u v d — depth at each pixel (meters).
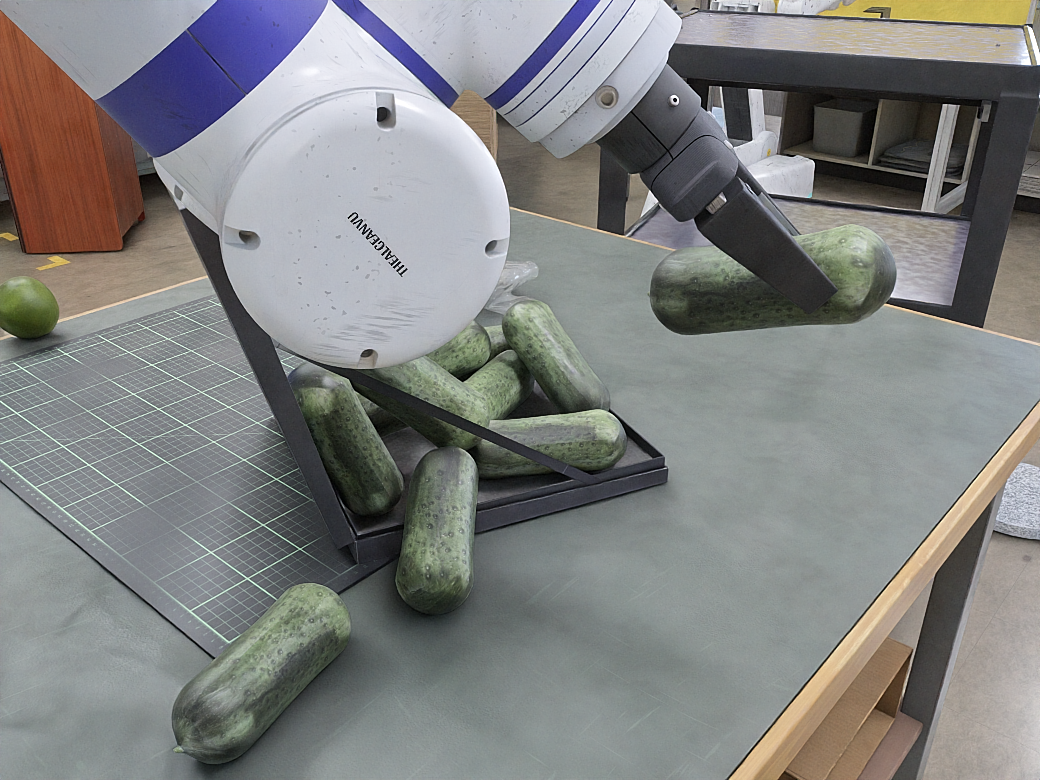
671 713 0.617
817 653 0.667
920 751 1.357
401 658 0.661
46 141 3.585
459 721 0.611
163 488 0.844
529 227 1.525
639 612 0.705
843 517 0.814
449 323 0.339
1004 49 1.553
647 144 0.488
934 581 1.248
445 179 0.315
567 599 0.717
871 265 0.510
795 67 1.496
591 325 1.177
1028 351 1.114
